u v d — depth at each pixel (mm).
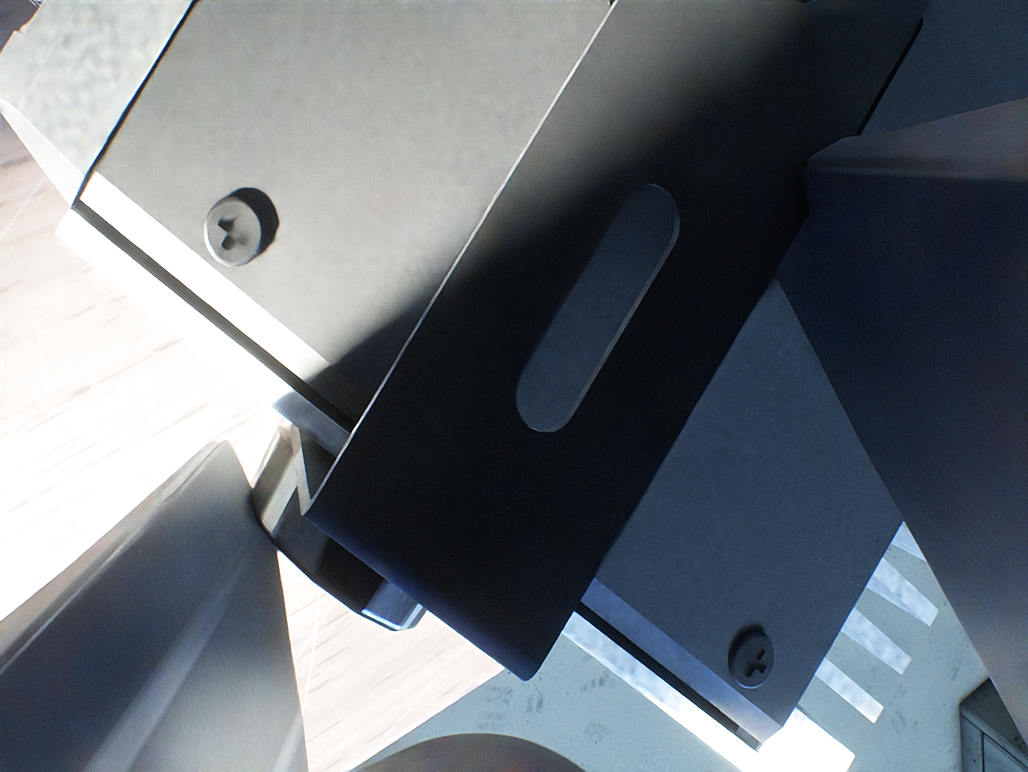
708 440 106
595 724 1235
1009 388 59
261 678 94
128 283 90
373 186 94
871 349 82
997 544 70
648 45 79
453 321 77
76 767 65
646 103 79
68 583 74
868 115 107
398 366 76
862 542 113
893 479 89
